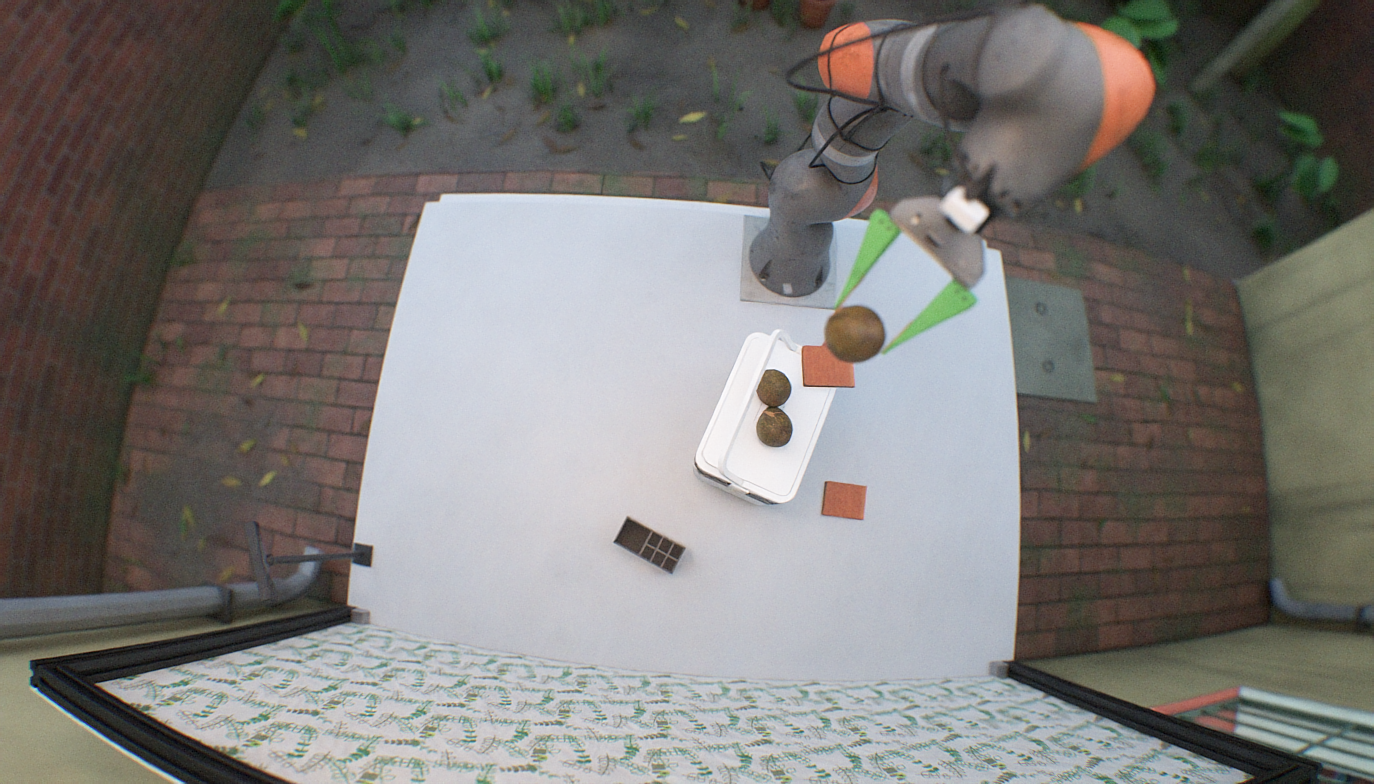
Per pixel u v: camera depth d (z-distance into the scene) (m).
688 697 1.048
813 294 1.438
